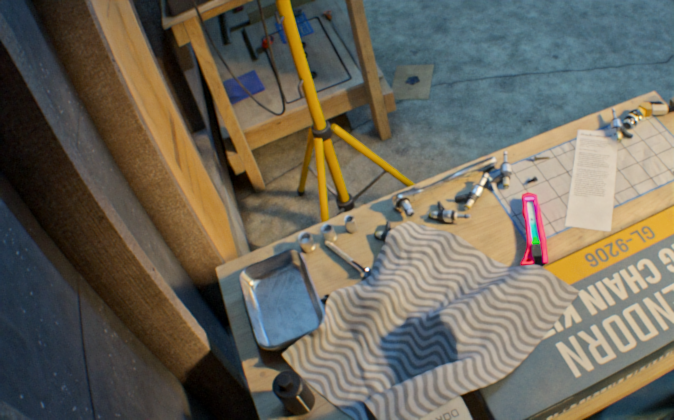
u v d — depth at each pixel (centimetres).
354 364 93.0
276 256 101.5
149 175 115.5
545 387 82.9
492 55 260.3
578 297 90.9
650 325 87.2
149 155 112.3
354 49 234.3
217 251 142.4
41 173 59.3
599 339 86.6
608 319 88.4
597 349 85.7
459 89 248.5
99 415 60.6
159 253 121.1
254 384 91.8
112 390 68.3
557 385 83.0
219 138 238.6
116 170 107.9
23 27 71.8
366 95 226.6
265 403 89.8
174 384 95.3
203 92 235.1
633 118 116.4
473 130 234.0
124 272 76.4
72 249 69.1
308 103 163.2
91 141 96.1
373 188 220.4
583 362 84.7
